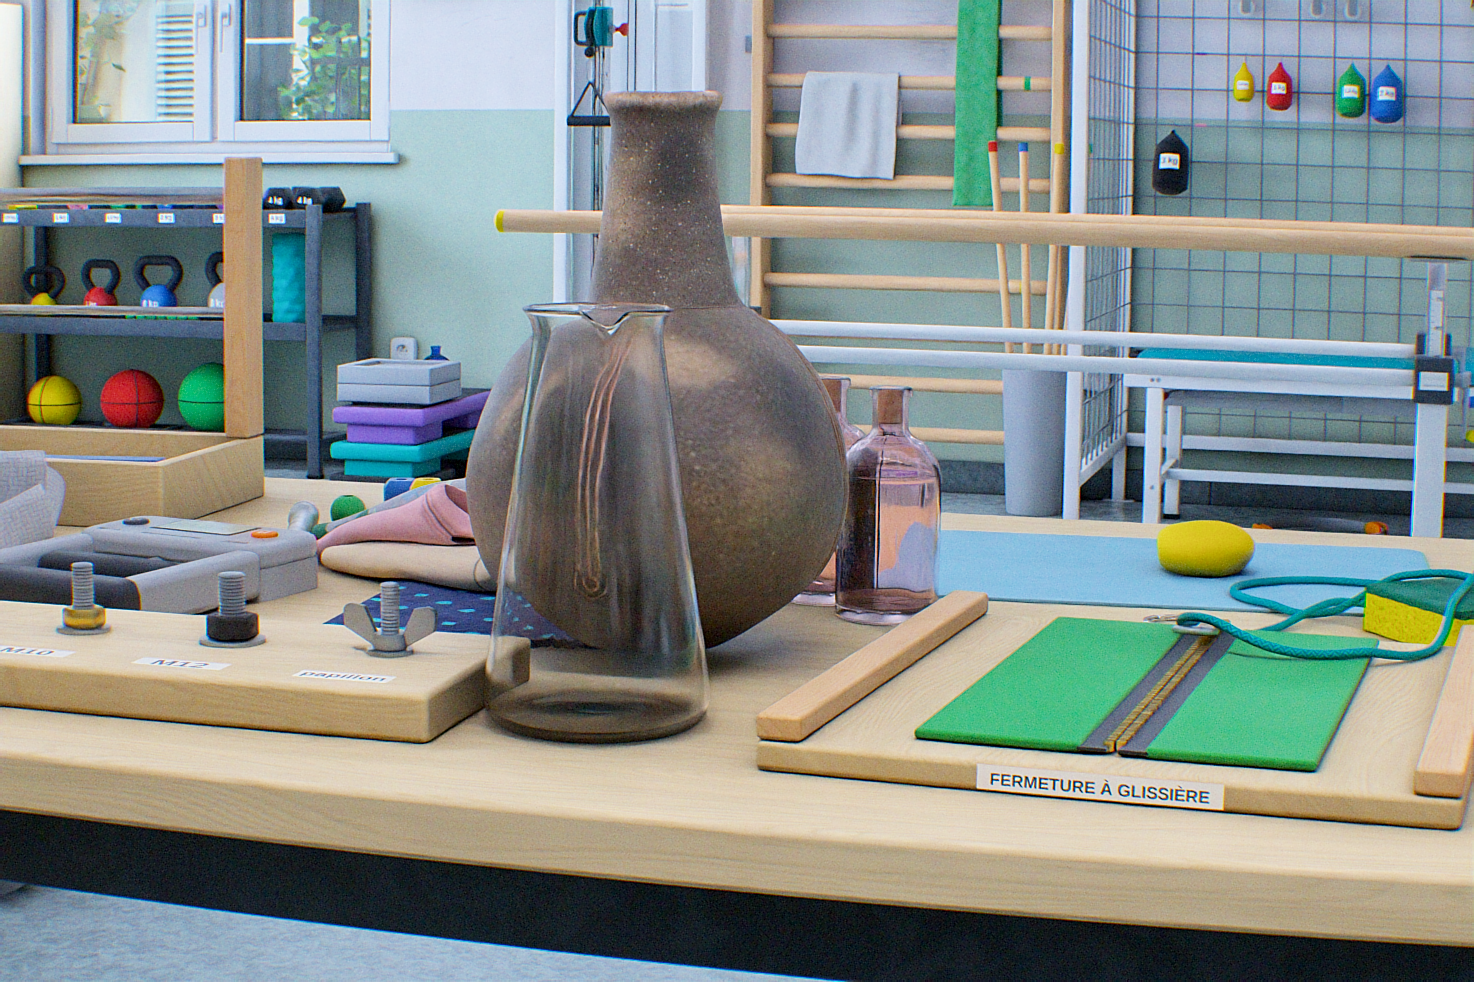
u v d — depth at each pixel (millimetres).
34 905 3120
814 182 7043
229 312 1567
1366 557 1395
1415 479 4201
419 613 1009
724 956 882
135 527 1285
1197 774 859
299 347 7665
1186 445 6899
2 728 952
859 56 7056
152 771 899
